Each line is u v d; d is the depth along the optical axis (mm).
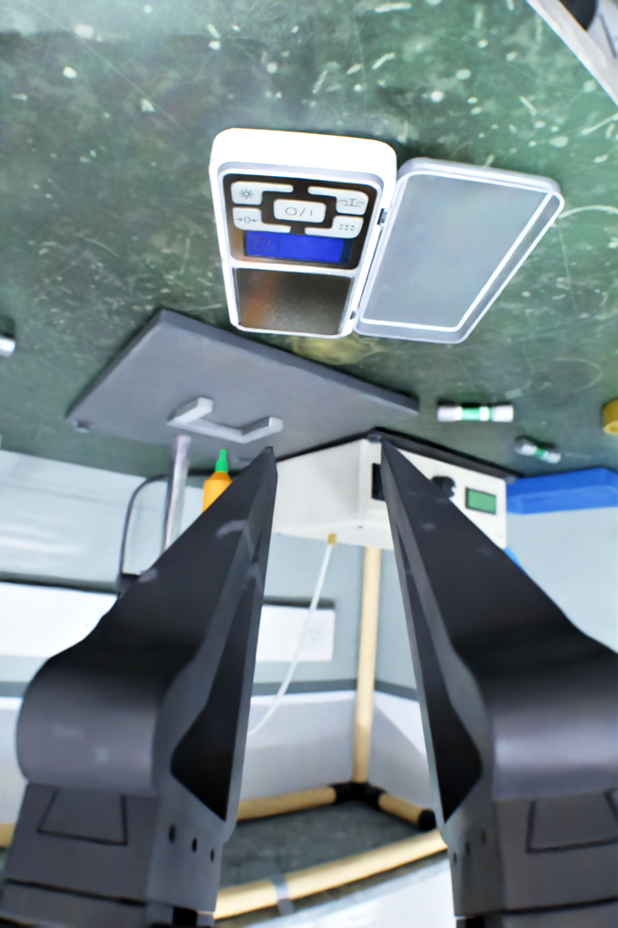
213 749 95
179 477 474
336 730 945
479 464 534
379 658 997
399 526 106
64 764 61
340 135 161
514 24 116
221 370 330
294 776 880
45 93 148
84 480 765
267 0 118
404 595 108
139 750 59
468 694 65
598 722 55
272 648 859
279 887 522
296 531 544
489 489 566
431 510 97
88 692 64
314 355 327
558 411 382
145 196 196
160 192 193
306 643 888
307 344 313
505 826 55
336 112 152
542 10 112
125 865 55
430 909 763
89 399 403
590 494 627
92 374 384
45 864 56
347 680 977
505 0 110
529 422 411
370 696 910
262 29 126
